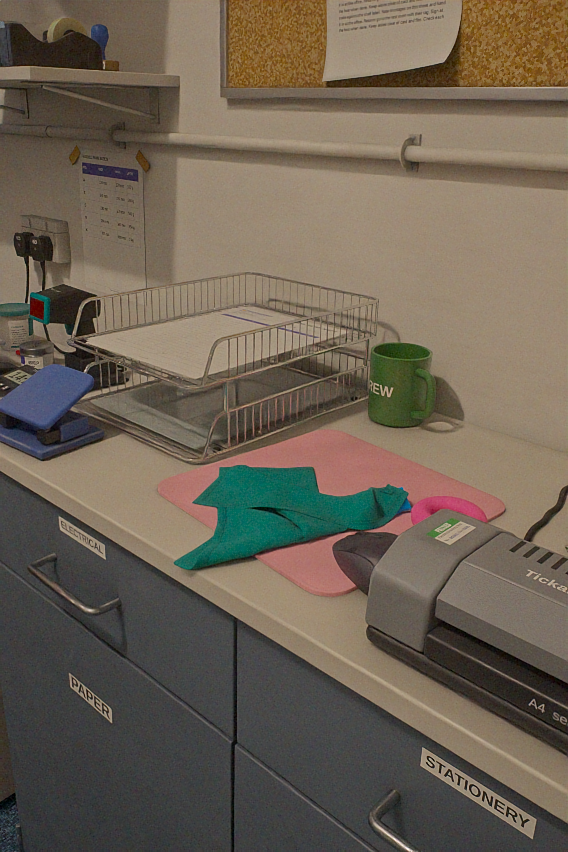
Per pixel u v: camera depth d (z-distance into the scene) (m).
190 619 0.750
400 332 1.126
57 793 1.103
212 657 0.741
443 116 0.995
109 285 1.598
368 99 1.065
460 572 0.565
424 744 0.573
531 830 0.523
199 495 0.830
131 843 0.971
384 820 0.626
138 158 1.430
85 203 1.583
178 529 0.772
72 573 0.901
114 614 0.855
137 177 1.447
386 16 1.001
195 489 0.846
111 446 0.958
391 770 0.605
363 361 1.137
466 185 0.997
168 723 0.827
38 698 1.062
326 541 0.749
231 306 1.244
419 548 0.589
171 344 1.019
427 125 1.013
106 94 1.452
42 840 1.197
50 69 1.140
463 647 0.547
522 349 1.001
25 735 1.133
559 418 0.990
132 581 0.809
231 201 1.297
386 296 1.127
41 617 0.986
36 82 1.189
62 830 1.127
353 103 1.083
